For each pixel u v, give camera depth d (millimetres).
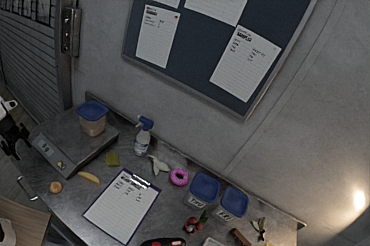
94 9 737
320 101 519
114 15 711
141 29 669
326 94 497
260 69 552
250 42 522
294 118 596
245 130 719
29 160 657
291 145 651
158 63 718
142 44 704
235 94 639
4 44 1417
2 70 1788
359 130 478
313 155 621
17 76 1538
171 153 966
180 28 602
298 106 568
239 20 502
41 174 639
